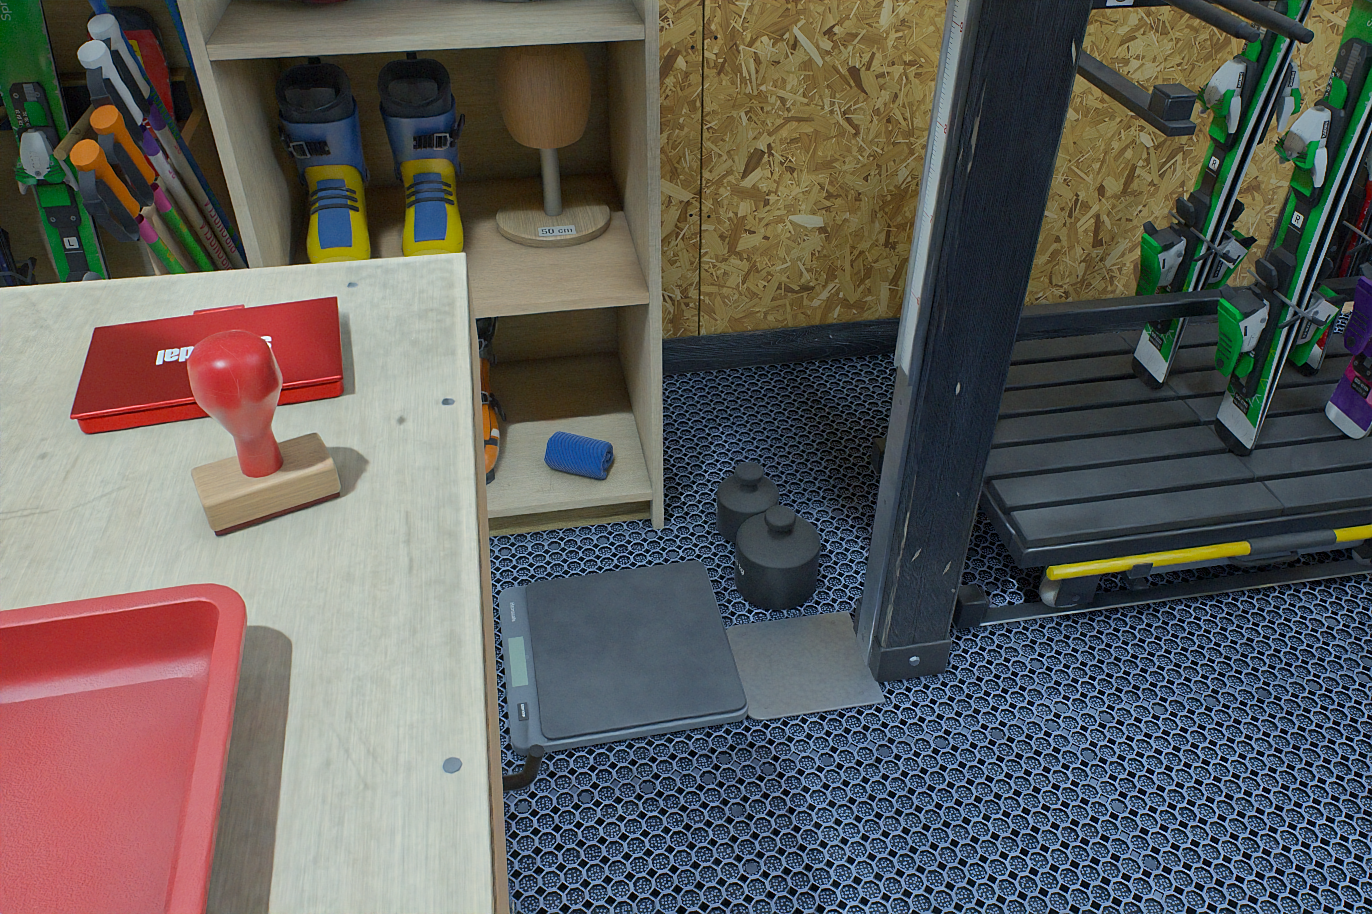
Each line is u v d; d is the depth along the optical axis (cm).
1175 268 163.8
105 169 119.9
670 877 130.6
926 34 185.2
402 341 51.9
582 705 147.0
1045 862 132.6
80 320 53.3
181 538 40.6
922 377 124.5
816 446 199.2
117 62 129.5
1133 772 142.6
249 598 38.1
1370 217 162.7
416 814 31.2
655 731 145.6
